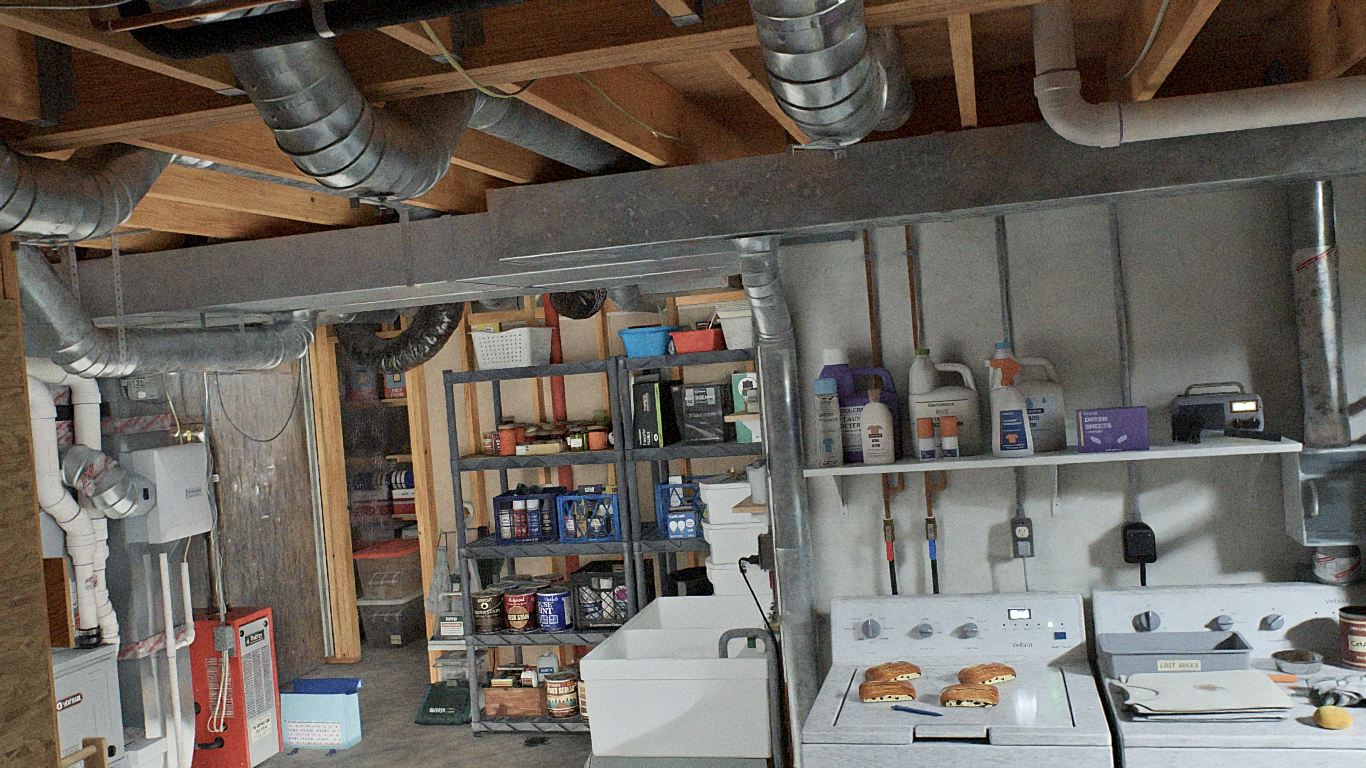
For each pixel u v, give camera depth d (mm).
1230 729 2456
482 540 5874
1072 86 2596
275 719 5534
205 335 3888
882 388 3343
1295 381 3063
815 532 3407
